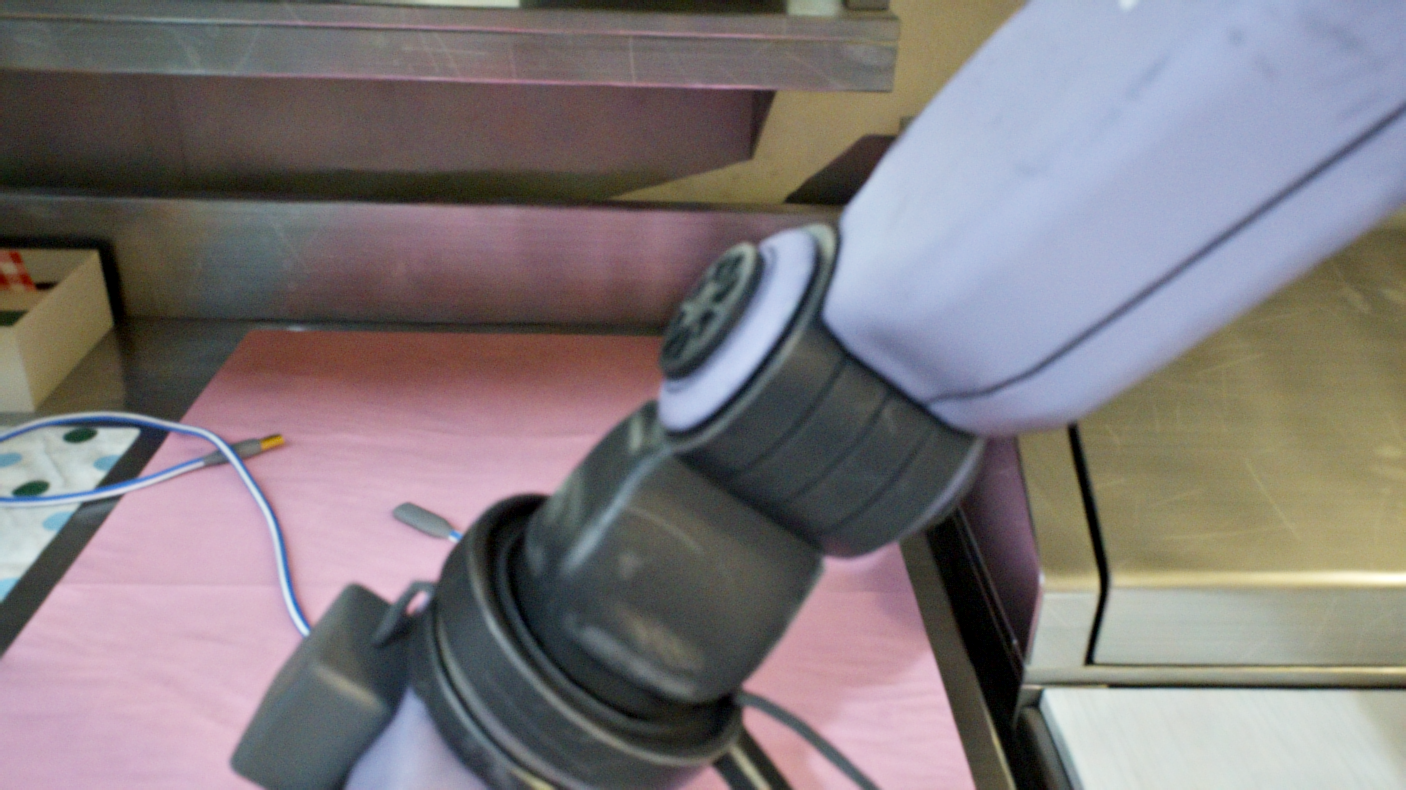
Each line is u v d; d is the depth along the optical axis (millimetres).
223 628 596
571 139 919
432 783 215
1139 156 147
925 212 176
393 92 898
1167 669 580
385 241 905
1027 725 575
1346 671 584
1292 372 628
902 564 665
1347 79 136
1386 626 571
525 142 919
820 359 192
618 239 909
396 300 927
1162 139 145
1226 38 137
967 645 680
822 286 194
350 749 238
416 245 907
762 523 220
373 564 648
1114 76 149
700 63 659
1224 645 573
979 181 166
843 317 185
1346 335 644
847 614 623
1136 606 561
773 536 221
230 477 723
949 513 726
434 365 870
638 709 225
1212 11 138
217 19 641
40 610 604
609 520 212
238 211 890
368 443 765
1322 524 576
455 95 900
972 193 165
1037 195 154
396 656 247
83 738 525
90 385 826
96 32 642
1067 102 157
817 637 605
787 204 918
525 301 931
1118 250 156
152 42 645
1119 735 551
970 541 677
